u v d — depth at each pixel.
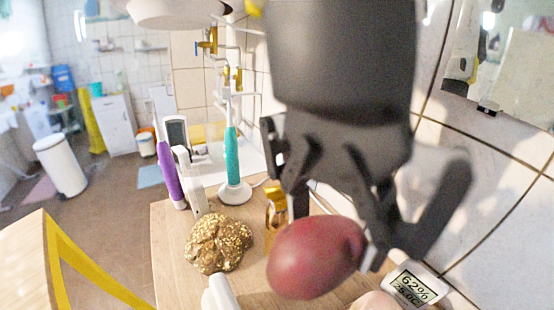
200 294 0.204
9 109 0.995
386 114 0.064
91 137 1.786
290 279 0.100
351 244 0.110
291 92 0.065
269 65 0.072
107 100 1.506
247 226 0.322
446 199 0.052
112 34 1.393
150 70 1.860
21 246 0.135
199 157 0.601
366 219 0.082
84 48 2.108
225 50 0.785
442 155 0.055
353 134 0.079
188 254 0.235
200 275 0.228
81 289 0.602
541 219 0.084
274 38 0.060
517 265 0.102
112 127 1.662
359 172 0.076
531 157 0.093
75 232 0.887
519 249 0.102
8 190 0.921
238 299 0.206
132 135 1.851
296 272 0.100
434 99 0.175
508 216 0.116
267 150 0.145
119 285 0.396
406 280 0.187
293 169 0.117
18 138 1.123
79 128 2.555
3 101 0.892
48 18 1.430
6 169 0.930
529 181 0.096
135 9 0.294
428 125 0.189
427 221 0.061
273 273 0.109
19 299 0.081
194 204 0.294
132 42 1.572
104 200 1.223
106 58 1.480
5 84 0.894
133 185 1.455
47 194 1.083
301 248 0.107
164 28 0.430
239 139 0.754
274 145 0.142
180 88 0.761
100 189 1.324
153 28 0.408
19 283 0.095
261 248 0.284
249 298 0.209
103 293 0.637
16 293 0.084
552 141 0.073
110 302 0.613
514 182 0.110
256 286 0.226
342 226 0.119
